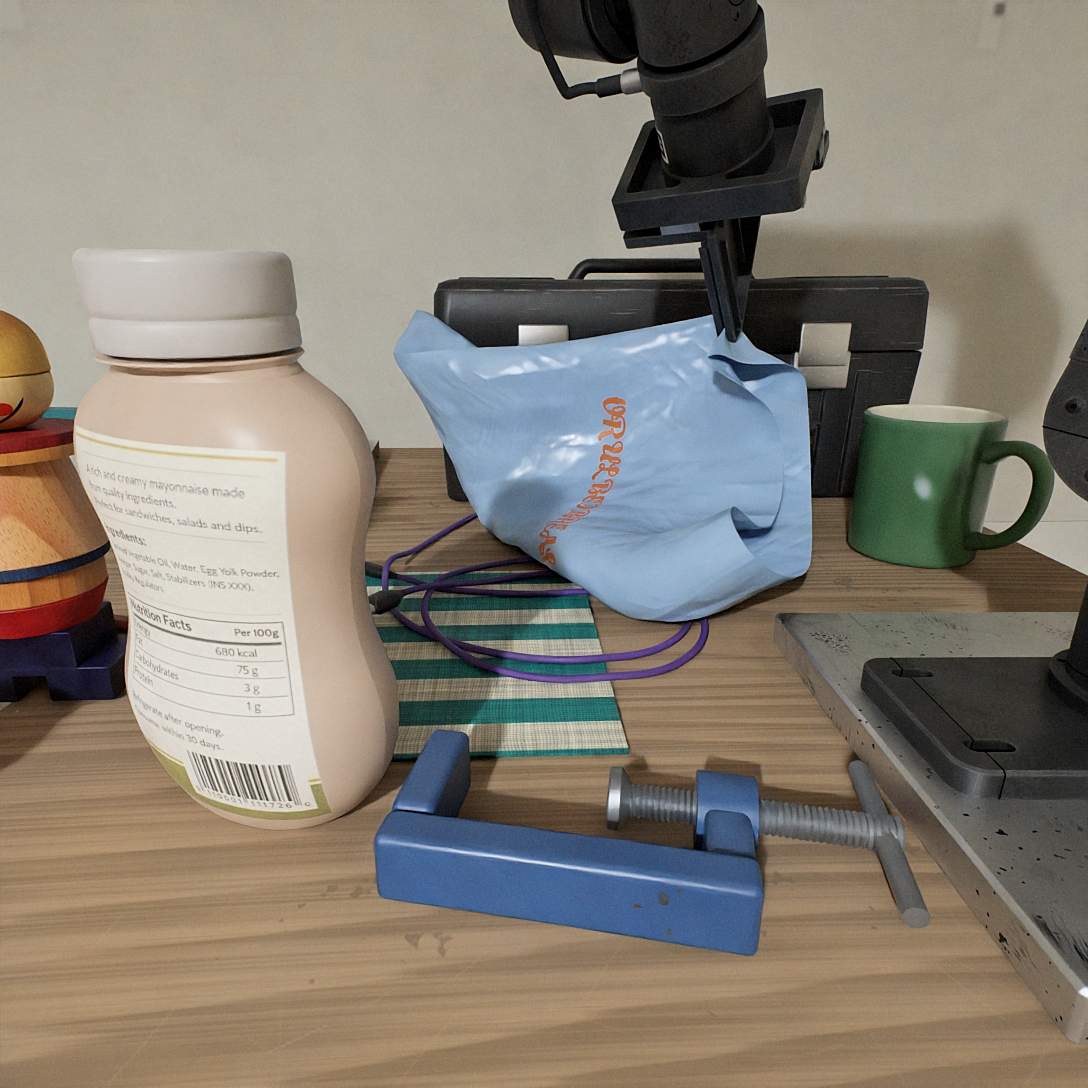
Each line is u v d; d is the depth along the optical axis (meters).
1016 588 0.442
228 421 0.184
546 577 0.451
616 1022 0.180
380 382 0.841
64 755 0.283
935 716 0.259
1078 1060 0.174
